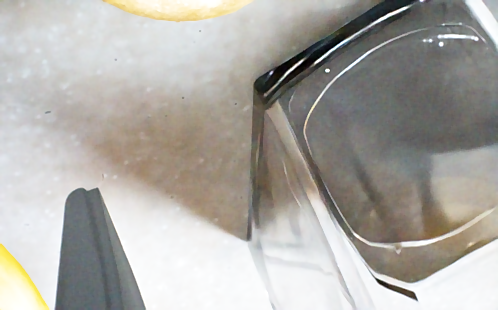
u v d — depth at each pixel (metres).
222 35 0.245
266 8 0.244
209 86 0.251
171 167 0.260
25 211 0.257
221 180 0.266
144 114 0.251
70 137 0.249
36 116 0.244
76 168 0.254
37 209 0.258
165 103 0.250
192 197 0.266
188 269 0.278
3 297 0.197
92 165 0.255
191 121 0.255
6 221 0.257
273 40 0.248
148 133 0.254
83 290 0.112
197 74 0.248
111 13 0.235
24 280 0.207
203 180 0.264
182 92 0.250
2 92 0.239
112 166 0.256
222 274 0.282
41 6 0.231
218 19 0.242
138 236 0.269
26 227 0.260
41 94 0.242
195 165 0.262
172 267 0.277
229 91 0.253
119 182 0.259
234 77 0.251
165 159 0.259
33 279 0.268
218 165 0.263
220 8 0.196
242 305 0.289
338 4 0.247
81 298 0.111
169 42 0.242
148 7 0.195
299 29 0.248
